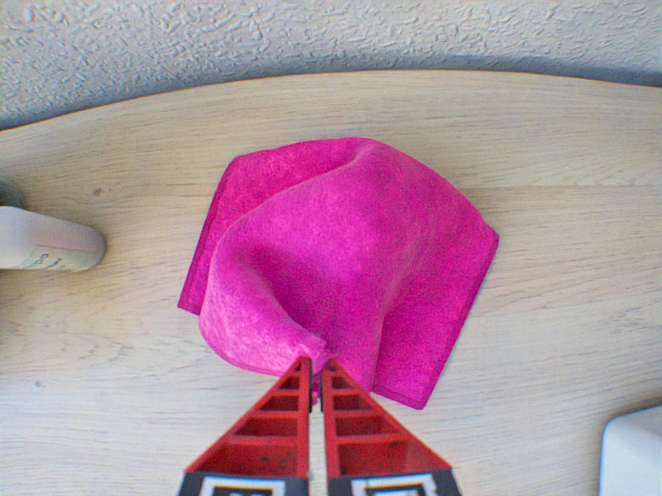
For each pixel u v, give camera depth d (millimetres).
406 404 206
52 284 213
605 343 211
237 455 93
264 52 228
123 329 211
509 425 206
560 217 218
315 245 170
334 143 205
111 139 222
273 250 178
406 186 183
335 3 185
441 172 220
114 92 244
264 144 221
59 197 219
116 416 206
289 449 93
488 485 203
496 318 212
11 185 209
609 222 218
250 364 167
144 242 216
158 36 192
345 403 120
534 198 219
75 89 227
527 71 260
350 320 173
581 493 201
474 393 208
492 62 249
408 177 186
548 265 215
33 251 149
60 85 216
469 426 207
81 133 223
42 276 214
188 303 210
